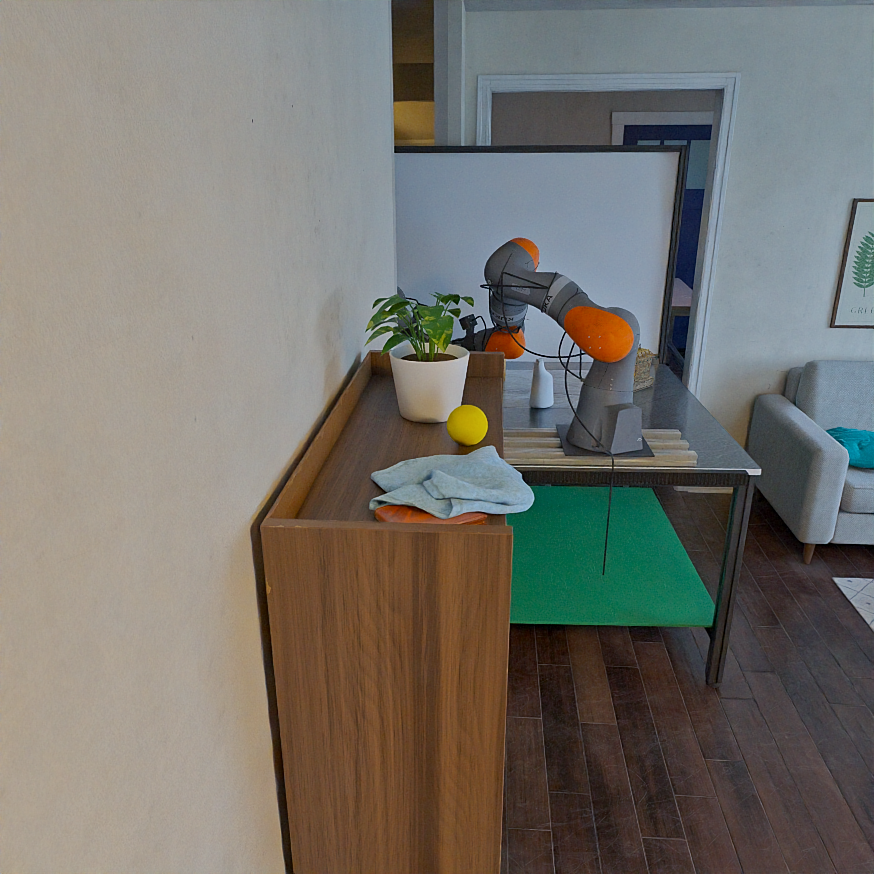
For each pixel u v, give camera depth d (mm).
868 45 3479
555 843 2132
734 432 4190
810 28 3472
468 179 3372
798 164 3680
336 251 1311
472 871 1011
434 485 972
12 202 424
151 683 617
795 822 2195
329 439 1179
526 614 2772
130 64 557
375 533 837
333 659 903
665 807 2247
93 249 511
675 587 2939
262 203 884
